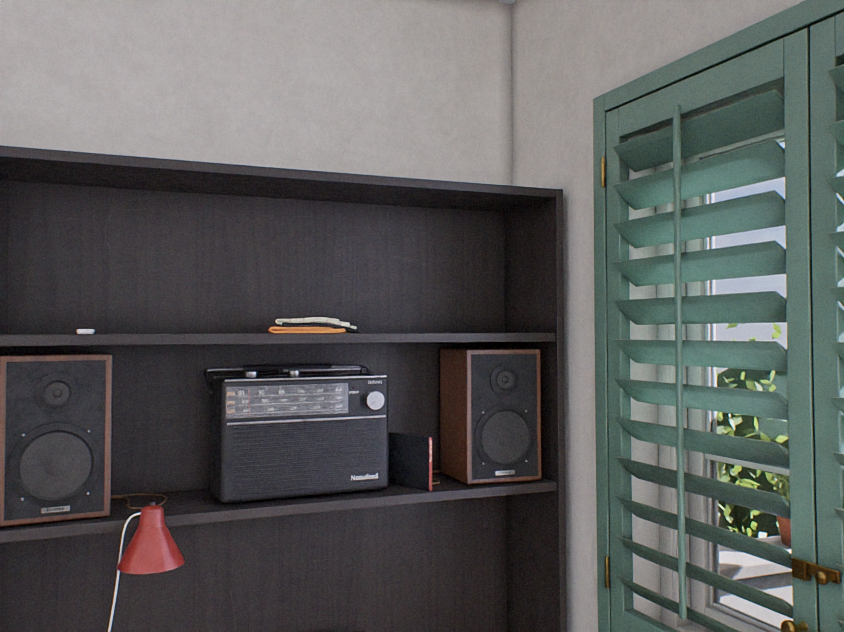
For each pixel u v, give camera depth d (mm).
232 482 1747
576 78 2020
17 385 1578
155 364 1907
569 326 2039
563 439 2016
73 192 1849
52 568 1814
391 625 2117
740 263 1482
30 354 1646
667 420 1848
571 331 2031
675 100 1633
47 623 1808
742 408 1490
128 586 1874
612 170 1823
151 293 1908
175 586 1913
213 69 2004
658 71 1679
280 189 1904
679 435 1559
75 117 1881
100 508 1636
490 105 2299
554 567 2023
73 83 1881
